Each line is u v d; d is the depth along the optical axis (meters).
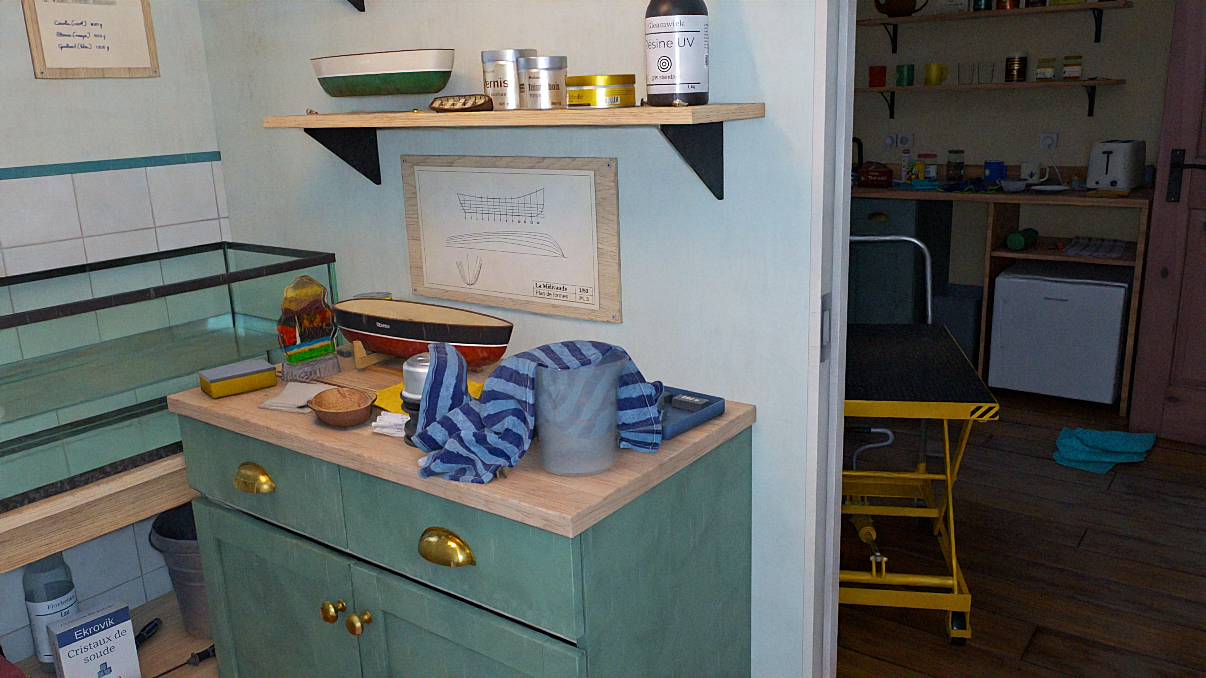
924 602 2.228
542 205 1.591
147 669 1.846
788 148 1.315
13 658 1.910
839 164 1.317
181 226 2.086
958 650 2.244
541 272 1.626
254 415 1.476
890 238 2.843
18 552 1.498
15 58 1.788
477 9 1.594
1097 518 2.880
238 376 1.577
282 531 1.511
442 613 1.286
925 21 4.241
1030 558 2.657
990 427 3.656
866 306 4.245
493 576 1.204
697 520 1.347
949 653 2.234
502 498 1.146
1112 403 3.741
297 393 1.540
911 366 2.325
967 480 3.184
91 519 1.586
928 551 2.717
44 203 1.853
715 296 1.440
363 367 1.687
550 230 1.593
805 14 1.258
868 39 4.481
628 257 1.521
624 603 1.215
